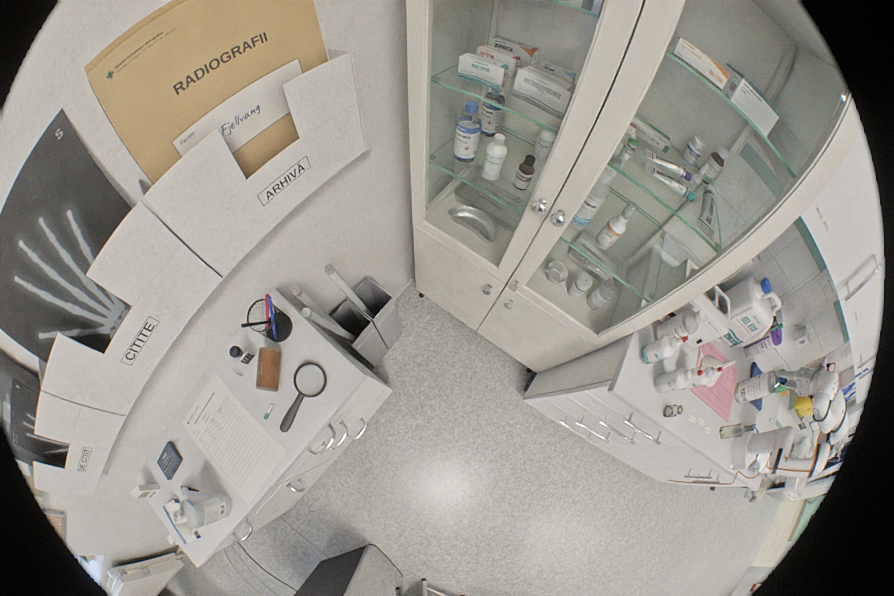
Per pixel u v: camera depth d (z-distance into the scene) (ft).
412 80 1.724
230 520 1.252
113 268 0.714
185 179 0.923
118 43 0.324
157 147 0.792
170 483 1.267
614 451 3.366
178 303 1.179
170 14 0.454
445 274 3.778
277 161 1.366
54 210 0.367
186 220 1.031
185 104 0.810
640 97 0.921
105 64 0.323
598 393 2.283
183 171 0.892
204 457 1.494
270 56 1.031
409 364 4.832
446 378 4.728
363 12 1.324
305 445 1.687
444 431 4.285
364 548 3.040
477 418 4.395
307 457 2.173
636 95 0.921
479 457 4.062
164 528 1.557
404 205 3.548
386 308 3.521
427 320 5.228
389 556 3.089
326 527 3.290
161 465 1.295
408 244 4.401
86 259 0.621
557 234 1.982
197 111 0.885
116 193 0.696
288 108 1.320
